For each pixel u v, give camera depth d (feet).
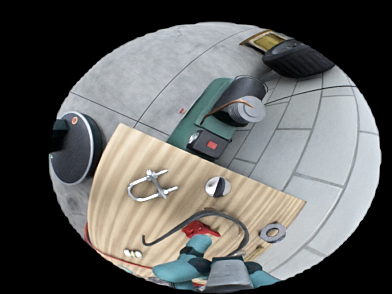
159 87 2.979
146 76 2.798
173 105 3.179
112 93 2.598
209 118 2.219
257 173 2.223
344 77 1.186
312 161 1.514
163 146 0.768
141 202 0.768
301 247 0.974
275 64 1.993
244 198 0.993
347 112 1.229
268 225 1.128
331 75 1.546
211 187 0.889
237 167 2.754
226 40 3.183
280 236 0.954
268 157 2.209
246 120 1.585
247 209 1.021
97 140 2.278
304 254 0.863
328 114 1.534
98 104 2.521
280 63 1.864
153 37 2.360
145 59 2.635
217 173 0.895
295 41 1.629
